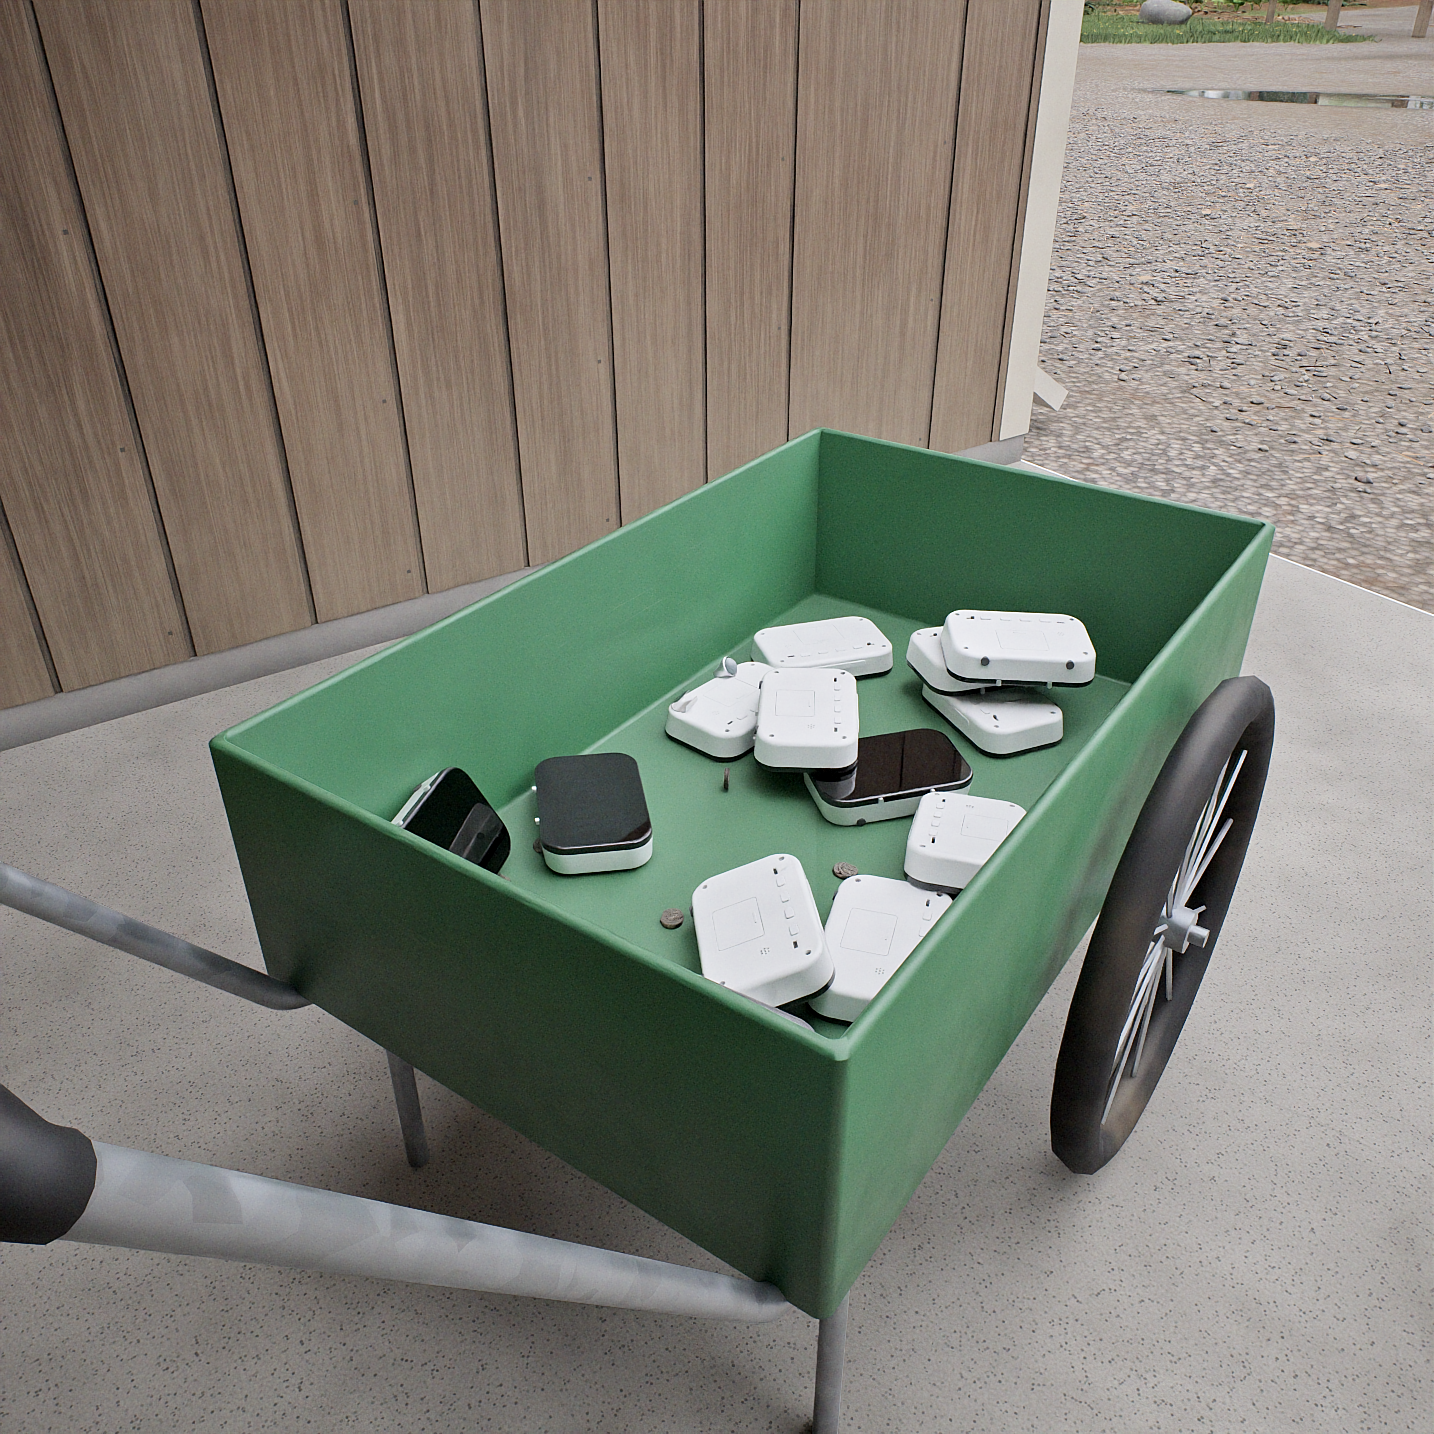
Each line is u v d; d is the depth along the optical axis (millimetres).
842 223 2402
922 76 2364
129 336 1767
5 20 1537
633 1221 1194
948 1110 876
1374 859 1671
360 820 851
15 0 1534
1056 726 1330
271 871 964
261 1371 1068
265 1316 1112
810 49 2201
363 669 1035
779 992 963
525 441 2206
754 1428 1025
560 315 2141
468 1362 1074
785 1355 1079
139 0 1607
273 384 1911
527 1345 1087
